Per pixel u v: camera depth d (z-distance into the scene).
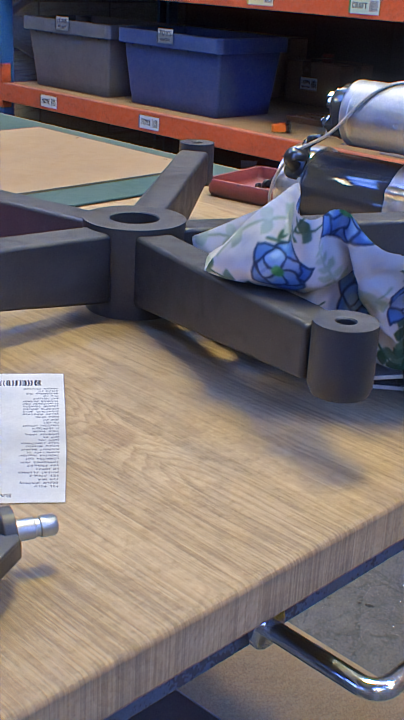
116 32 4.176
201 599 0.458
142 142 5.380
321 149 1.058
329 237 0.611
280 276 0.616
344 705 1.316
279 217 0.622
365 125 0.985
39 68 4.579
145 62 4.062
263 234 0.621
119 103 4.157
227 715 1.288
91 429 0.617
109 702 0.421
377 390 0.694
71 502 0.534
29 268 0.733
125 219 0.832
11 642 0.424
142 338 0.768
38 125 1.658
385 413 0.659
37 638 0.427
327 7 3.242
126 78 4.338
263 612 0.486
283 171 1.057
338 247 0.616
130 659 0.423
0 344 0.743
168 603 0.454
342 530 0.521
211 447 0.602
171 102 4.026
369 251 0.598
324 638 1.797
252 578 0.476
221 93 3.839
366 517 0.534
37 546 0.493
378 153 3.323
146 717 1.170
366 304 0.631
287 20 4.972
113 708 0.424
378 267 0.604
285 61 4.531
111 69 4.260
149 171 1.331
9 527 0.451
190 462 0.582
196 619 0.449
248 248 0.625
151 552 0.493
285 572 0.489
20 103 4.555
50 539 0.499
